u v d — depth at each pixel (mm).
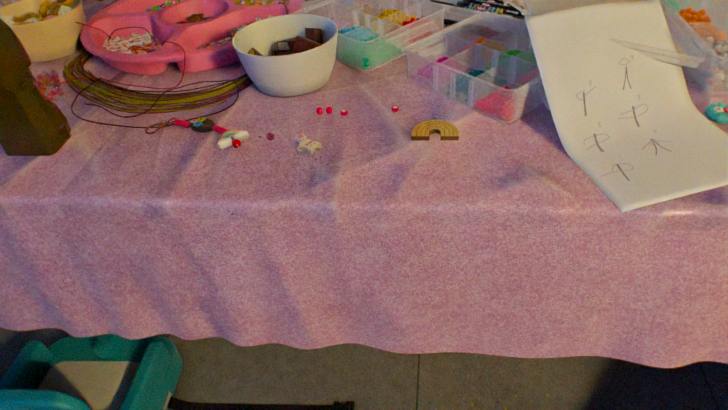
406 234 426
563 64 462
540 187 414
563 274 437
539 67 459
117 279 498
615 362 1115
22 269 505
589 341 493
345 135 488
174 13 710
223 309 505
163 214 437
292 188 431
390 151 464
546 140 463
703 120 472
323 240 441
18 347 1231
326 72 548
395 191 420
